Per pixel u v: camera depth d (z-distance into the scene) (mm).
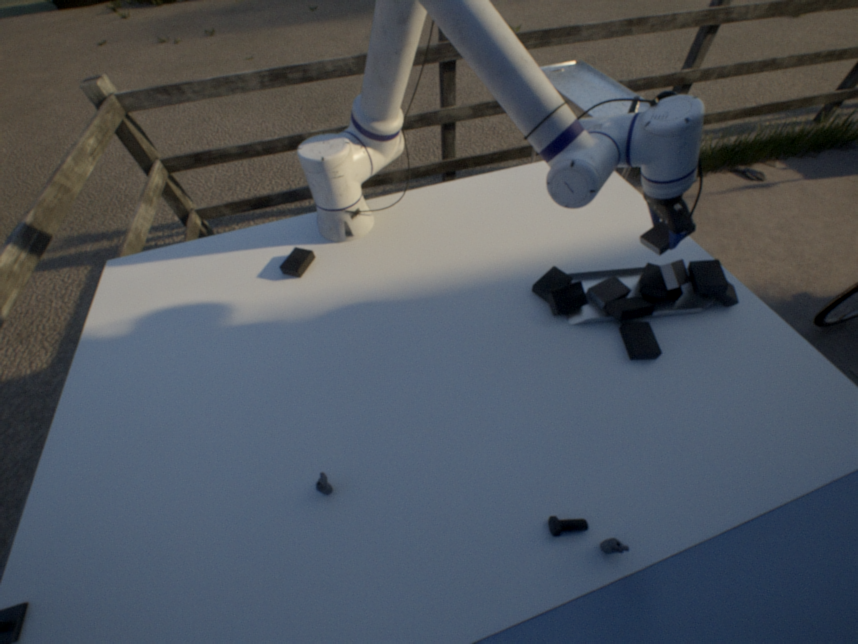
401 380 882
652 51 4584
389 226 1237
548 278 1015
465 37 601
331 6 6610
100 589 648
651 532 668
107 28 6540
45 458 800
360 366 911
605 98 1778
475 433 796
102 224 2851
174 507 729
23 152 3688
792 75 4009
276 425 826
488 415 819
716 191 2750
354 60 1951
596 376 866
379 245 1181
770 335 913
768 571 361
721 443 759
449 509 707
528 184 1351
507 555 657
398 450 781
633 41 4831
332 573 652
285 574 654
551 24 5404
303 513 714
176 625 614
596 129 681
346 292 1063
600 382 856
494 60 603
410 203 1311
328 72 1963
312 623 610
